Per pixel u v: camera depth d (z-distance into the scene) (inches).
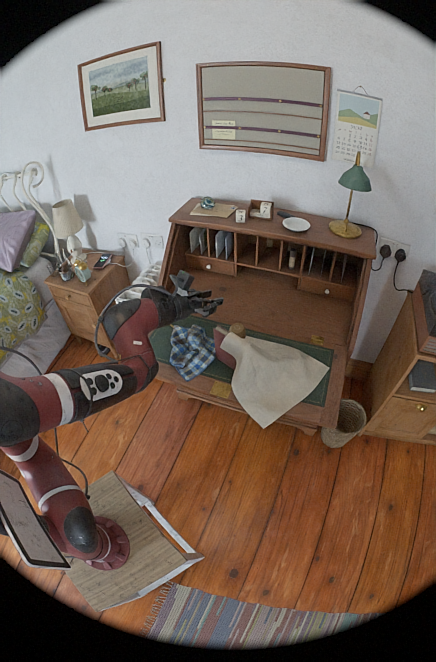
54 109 46.08
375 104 31.78
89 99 43.18
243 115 39.76
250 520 48.68
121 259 68.18
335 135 37.66
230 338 35.28
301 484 53.83
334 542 43.66
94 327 66.72
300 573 39.44
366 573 37.12
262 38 29.74
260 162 45.24
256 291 50.39
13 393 12.51
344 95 32.64
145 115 43.94
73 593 32.15
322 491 52.27
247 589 37.51
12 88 42.32
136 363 25.33
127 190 57.07
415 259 46.50
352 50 27.03
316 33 26.79
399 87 28.41
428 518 43.16
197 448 60.36
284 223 43.97
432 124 30.06
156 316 28.62
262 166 45.63
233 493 53.03
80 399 16.98
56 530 17.75
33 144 54.02
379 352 64.39
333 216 47.49
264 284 51.66
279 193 48.08
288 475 55.49
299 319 45.73
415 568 34.96
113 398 20.42
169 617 31.78
